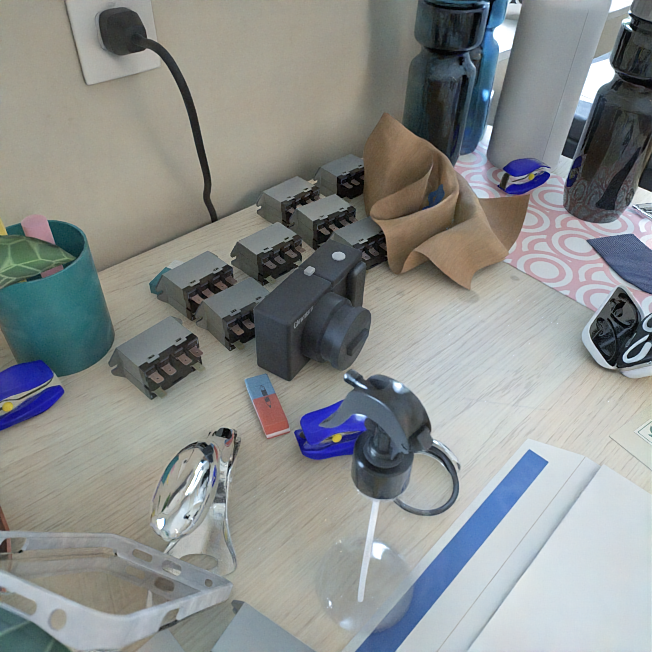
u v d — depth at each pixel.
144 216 0.592
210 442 0.347
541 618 0.340
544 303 0.552
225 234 0.616
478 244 0.556
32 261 0.291
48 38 0.446
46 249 0.303
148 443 0.423
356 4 0.638
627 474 0.417
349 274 0.481
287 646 0.297
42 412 0.435
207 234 0.614
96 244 0.570
